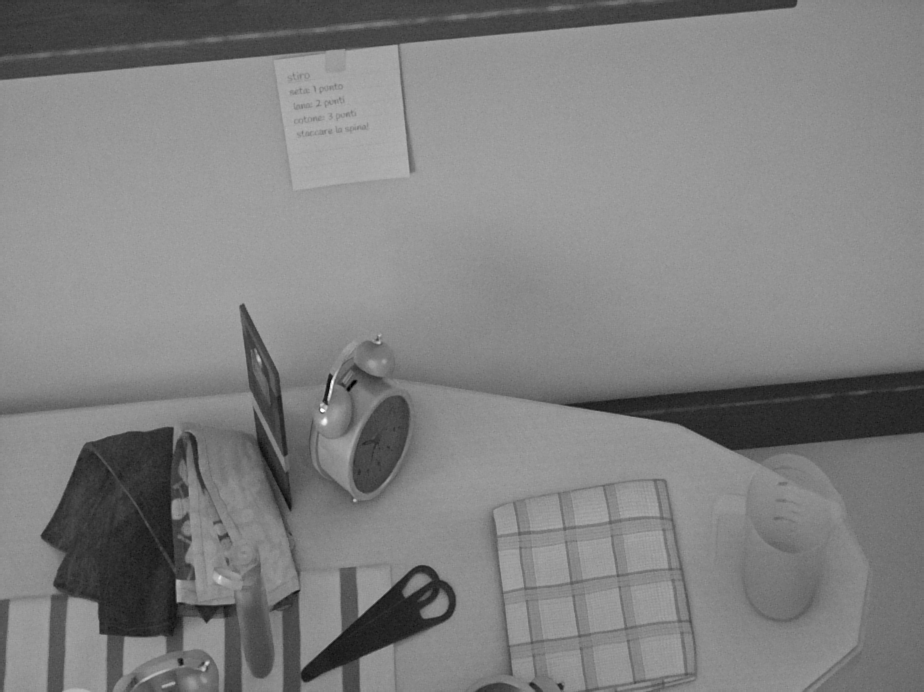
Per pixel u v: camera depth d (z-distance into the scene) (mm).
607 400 1872
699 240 1734
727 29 1572
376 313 1768
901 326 1831
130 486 1660
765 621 1633
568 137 1639
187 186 1646
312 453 1664
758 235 1735
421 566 1666
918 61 1610
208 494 1666
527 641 1625
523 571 1658
